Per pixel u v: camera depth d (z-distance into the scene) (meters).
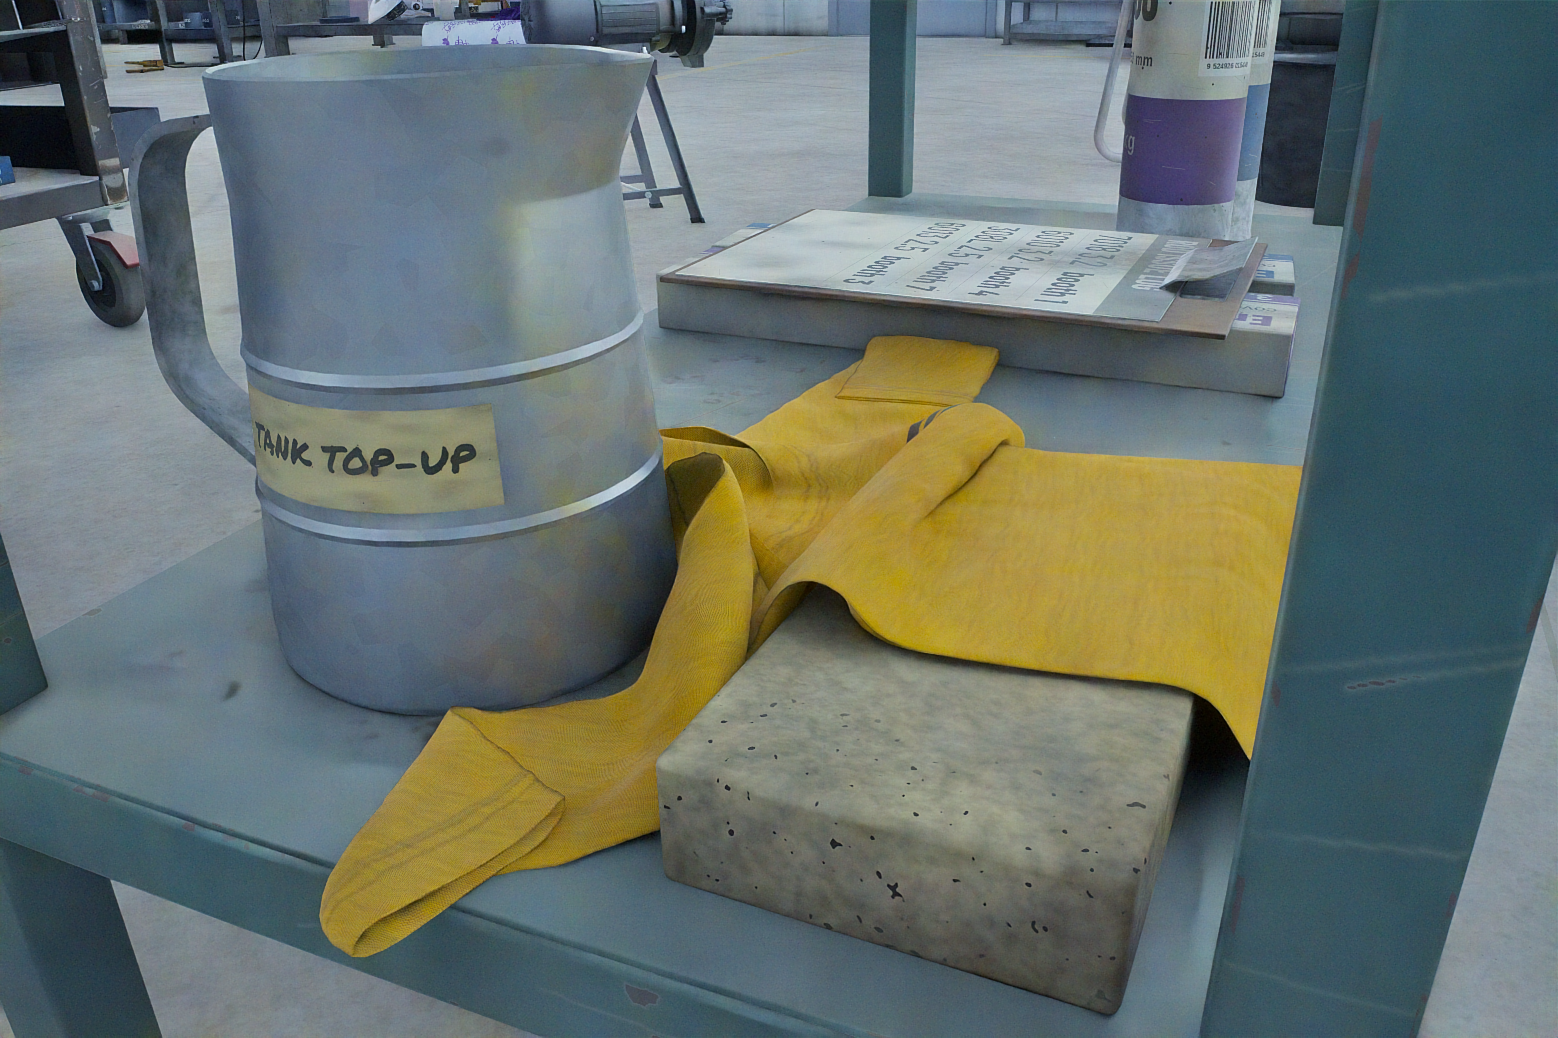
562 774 0.347
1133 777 0.283
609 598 0.387
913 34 1.113
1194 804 0.334
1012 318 0.671
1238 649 0.344
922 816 0.272
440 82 0.312
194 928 0.633
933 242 0.794
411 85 0.310
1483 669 0.181
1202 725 0.368
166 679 0.401
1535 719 0.782
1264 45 0.892
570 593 0.376
